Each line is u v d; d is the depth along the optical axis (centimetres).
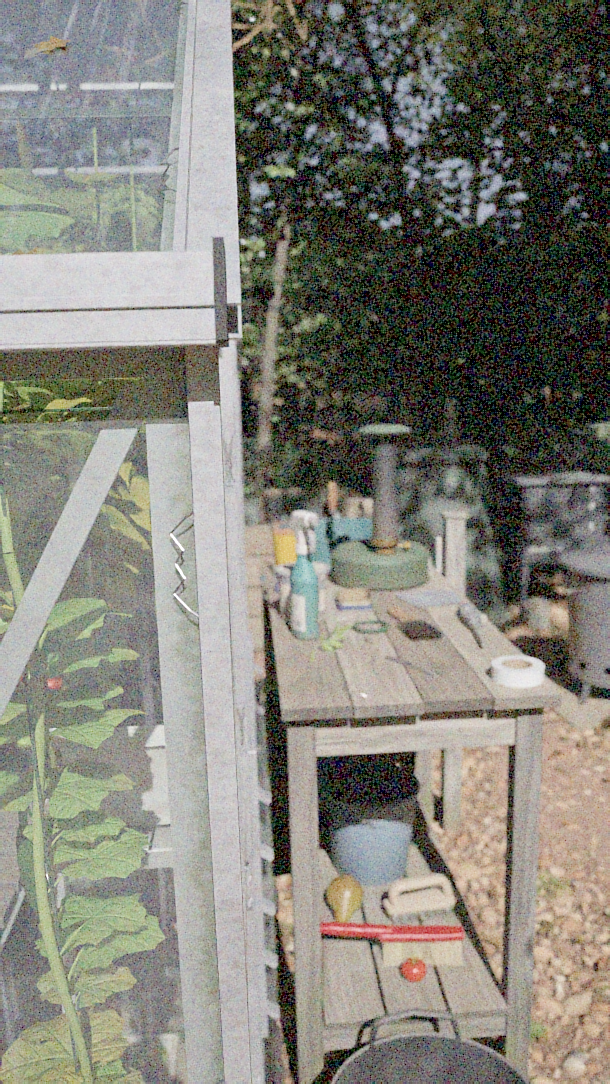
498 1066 134.5
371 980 157.1
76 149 490.5
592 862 229.4
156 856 85.8
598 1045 167.2
